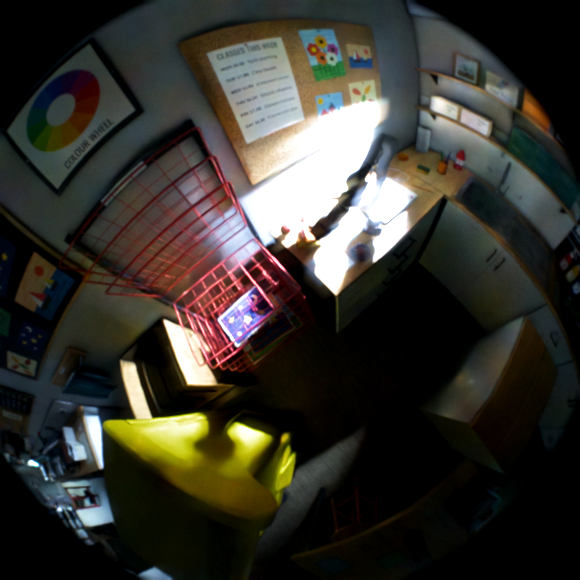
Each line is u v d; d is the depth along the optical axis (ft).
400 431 3.609
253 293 3.610
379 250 2.788
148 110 1.152
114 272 2.097
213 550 0.589
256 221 3.237
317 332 5.463
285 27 0.810
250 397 5.144
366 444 3.740
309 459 3.942
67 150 0.805
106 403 4.017
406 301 5.046
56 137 0.596
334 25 0.813
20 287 1.037
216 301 4.101
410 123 3.142
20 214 0.713
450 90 1.582
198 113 1.500
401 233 2.796
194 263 3.086
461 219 2.837
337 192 3.548
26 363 1.402
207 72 1.094
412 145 3.775
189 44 0.692
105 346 2.875
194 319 3.840
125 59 0.483
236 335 3.347
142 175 1.670
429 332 4.468
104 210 1.616
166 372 4.240
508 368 1.554
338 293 2.701
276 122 2.009
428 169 3.116
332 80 1.715
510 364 1.558
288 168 2.777
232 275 3.842
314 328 5.536
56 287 1.556
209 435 2.423
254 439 2.777
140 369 3.663
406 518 0.926
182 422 2.540
